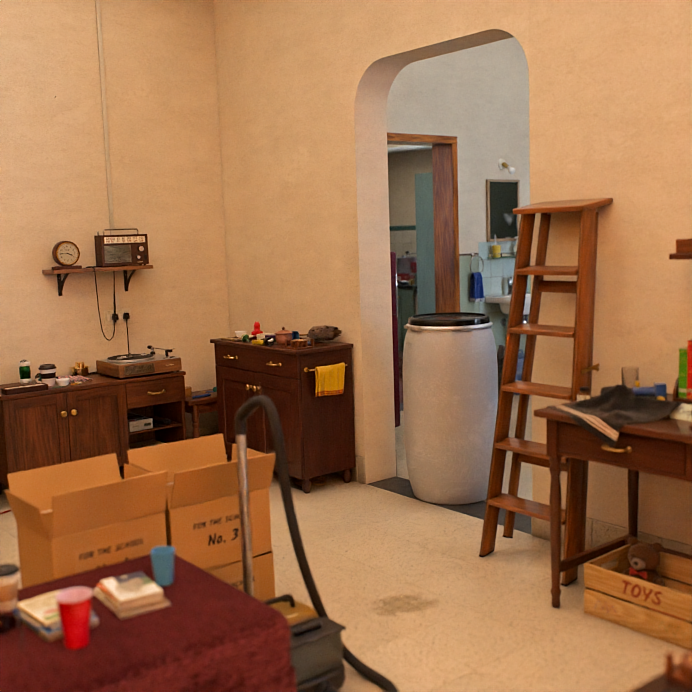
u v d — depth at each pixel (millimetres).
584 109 3696
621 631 3138
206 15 5801
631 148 3545
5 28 5032
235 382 5346
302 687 2637
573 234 3803
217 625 2308
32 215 5204
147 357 5320
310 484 4939
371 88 4856
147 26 5555
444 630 3194
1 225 5100
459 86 7253
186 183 5803
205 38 5809
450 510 4558
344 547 4073
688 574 3278
